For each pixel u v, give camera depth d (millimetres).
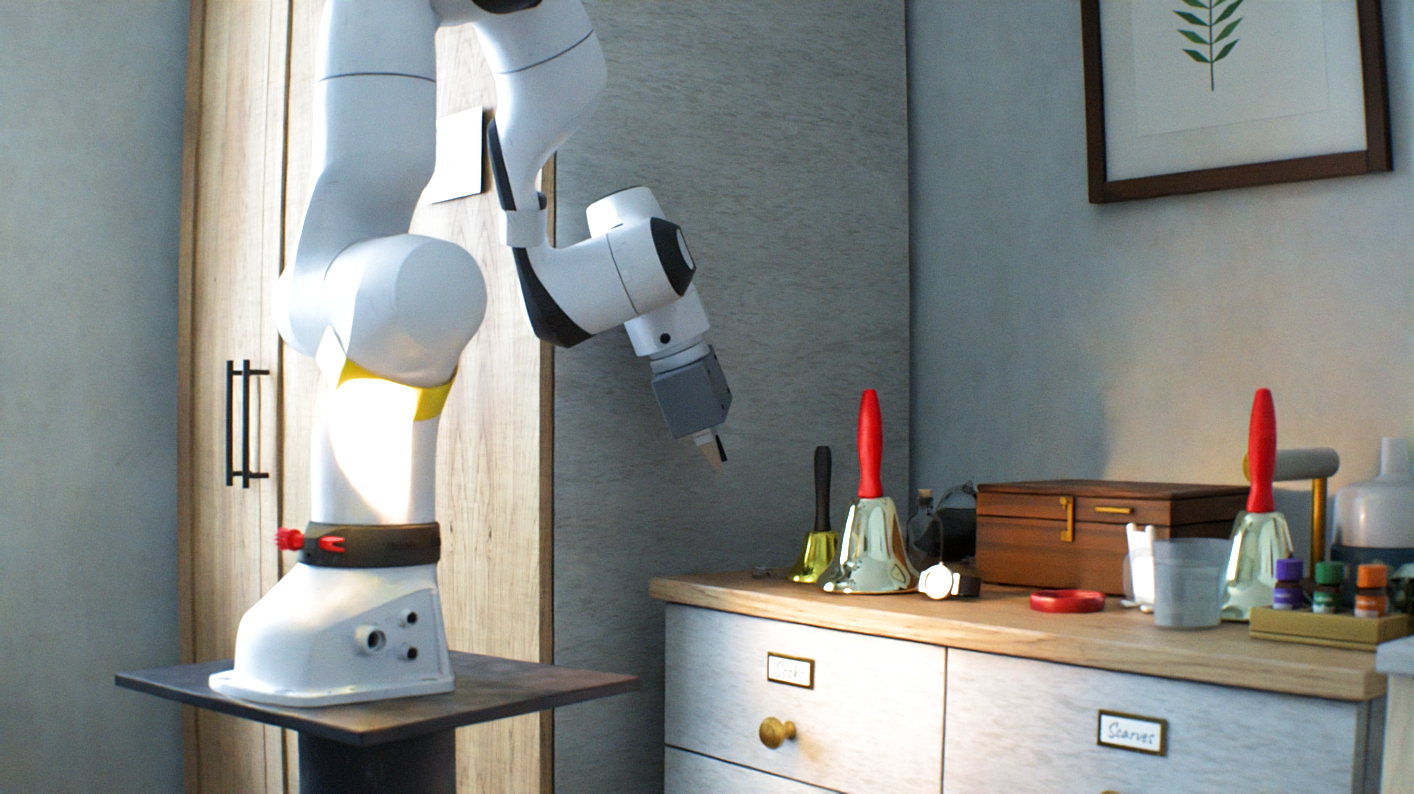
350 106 1353
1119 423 1873
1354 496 1358
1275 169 1669
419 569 1367
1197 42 1763
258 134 2524
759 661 1660
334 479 1354
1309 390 1653
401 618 1334
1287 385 1677
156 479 2892
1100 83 1878
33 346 2755
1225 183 1725
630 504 1873
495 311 1903
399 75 1369
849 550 1650
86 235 2816
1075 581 1601
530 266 1651
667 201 1910
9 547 2720
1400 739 942
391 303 1297
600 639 1846
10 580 2719
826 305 2055
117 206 2852
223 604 2646
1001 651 1369
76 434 2801
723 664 1709
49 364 2773
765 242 1998
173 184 2917
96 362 2826
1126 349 1866
